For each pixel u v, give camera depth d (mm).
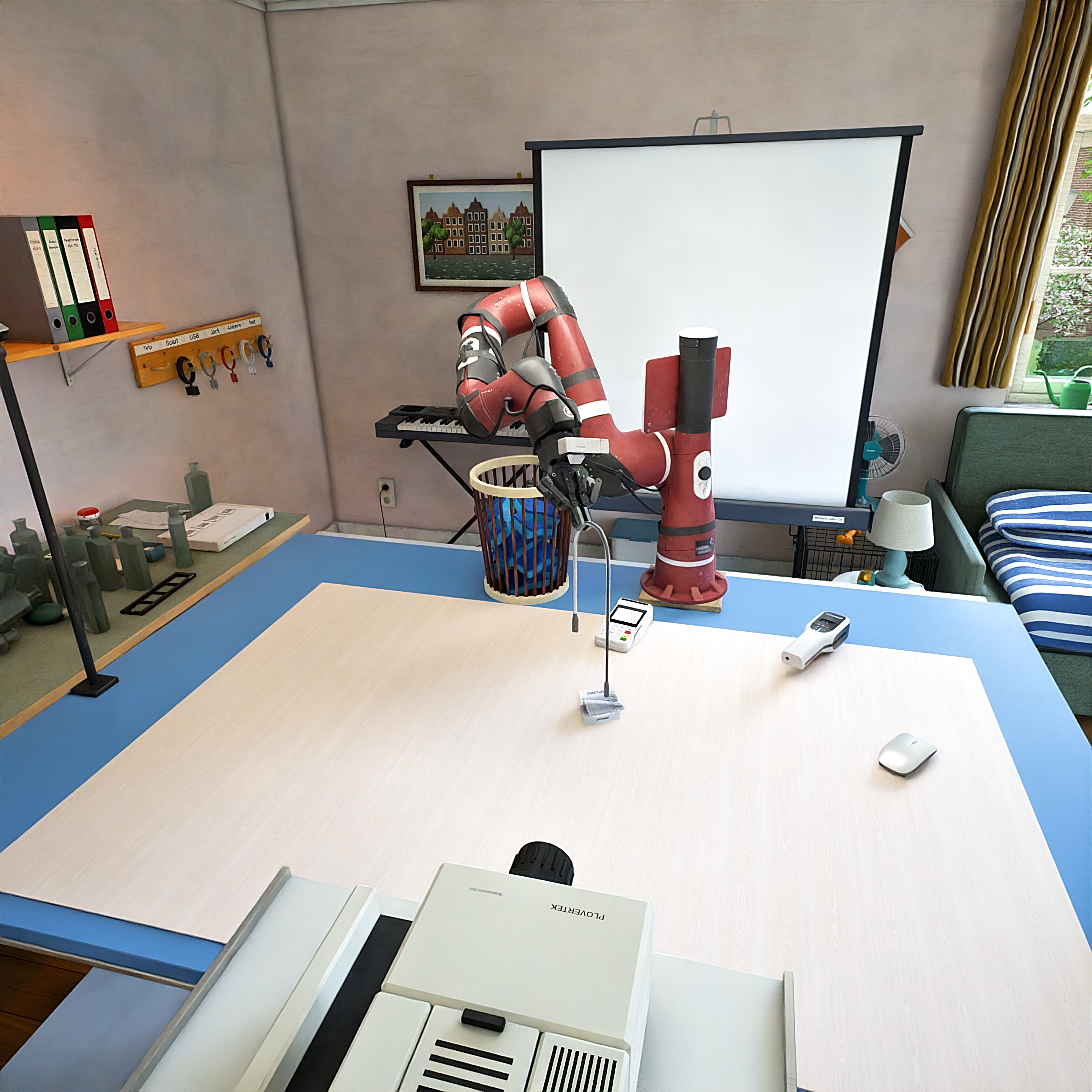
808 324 2268
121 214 2754
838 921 1067
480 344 1651
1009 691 1547
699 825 1227
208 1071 653
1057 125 2795
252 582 2031
